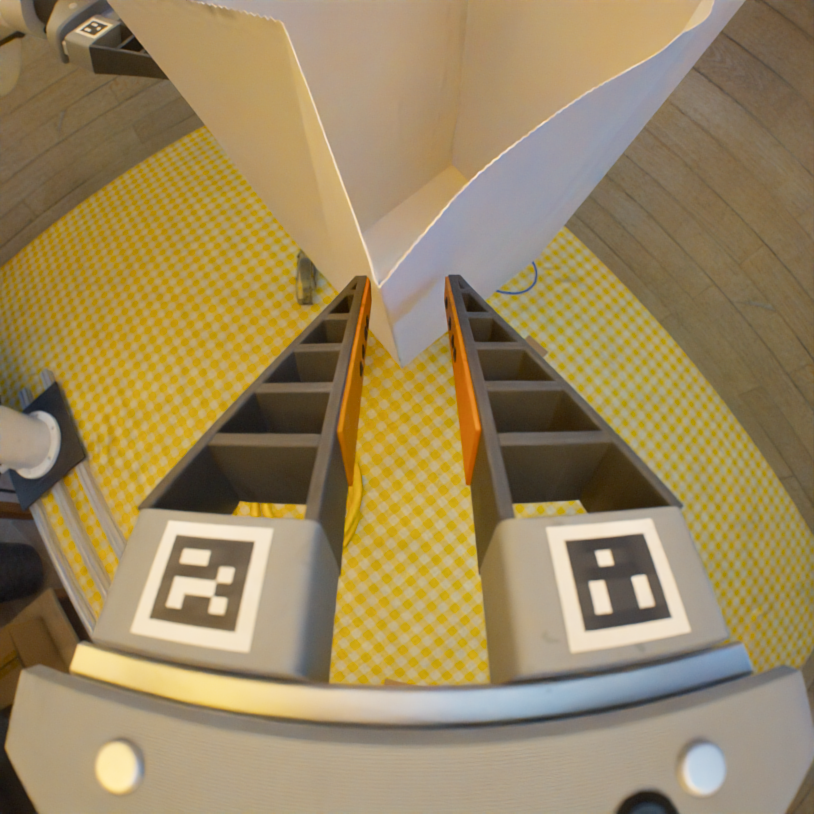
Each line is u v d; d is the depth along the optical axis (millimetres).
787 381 523
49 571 1238
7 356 648
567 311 715
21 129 532
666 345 706
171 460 608
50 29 143
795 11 220
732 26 289
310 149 126
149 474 599
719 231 496
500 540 56
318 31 150
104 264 715
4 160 549
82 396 631
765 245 442
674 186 516
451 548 589
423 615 558
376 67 208
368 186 355
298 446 69
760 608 560
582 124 89
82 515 571
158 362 656
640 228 623
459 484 617
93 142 676
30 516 1223
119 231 741
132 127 716
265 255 725
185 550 52
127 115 684
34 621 1001
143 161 806
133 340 666
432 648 544
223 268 715
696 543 597
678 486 626
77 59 164
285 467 74
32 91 492
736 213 454
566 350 691
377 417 643
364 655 537
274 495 81
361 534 590
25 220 684
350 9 150
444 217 76
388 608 559
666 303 675
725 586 574
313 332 100
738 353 590
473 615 560
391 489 611
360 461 622
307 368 96
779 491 627
